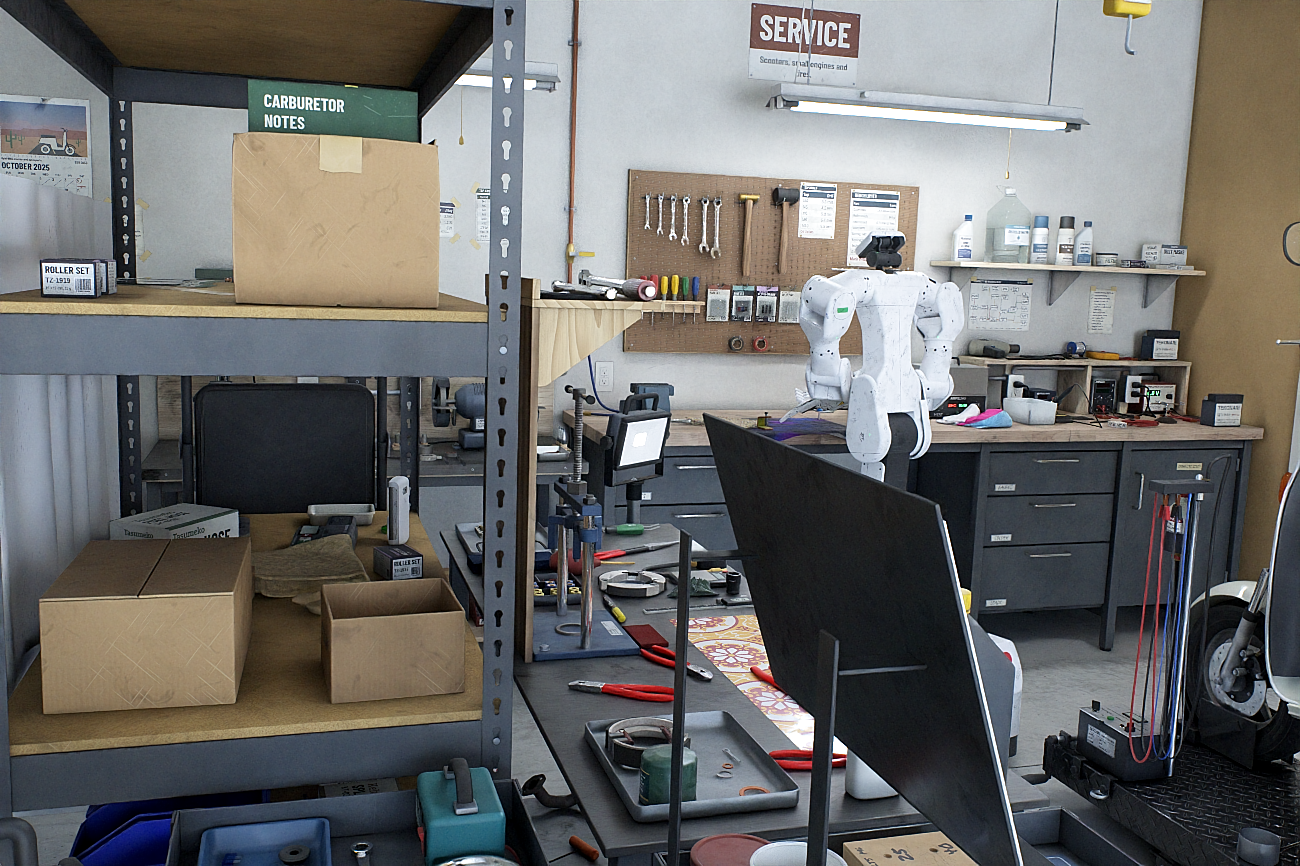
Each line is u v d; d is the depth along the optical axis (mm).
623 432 2824
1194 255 5120
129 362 1301
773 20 4522
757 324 4660
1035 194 4960
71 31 1910
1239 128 4871
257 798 1929
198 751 1384
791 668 1107
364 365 1375
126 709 1439
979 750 763
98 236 2406
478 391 4080
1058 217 5008
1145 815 2901
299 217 1376
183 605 1438
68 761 1344
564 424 4517
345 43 1993
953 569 721
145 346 1304
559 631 1915
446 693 1529
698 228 4533
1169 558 4730
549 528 1923
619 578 2258
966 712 763
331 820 1361
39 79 3843
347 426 2613
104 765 1356
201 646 1450
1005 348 4934
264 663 1619
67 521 1977
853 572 874
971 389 4647
